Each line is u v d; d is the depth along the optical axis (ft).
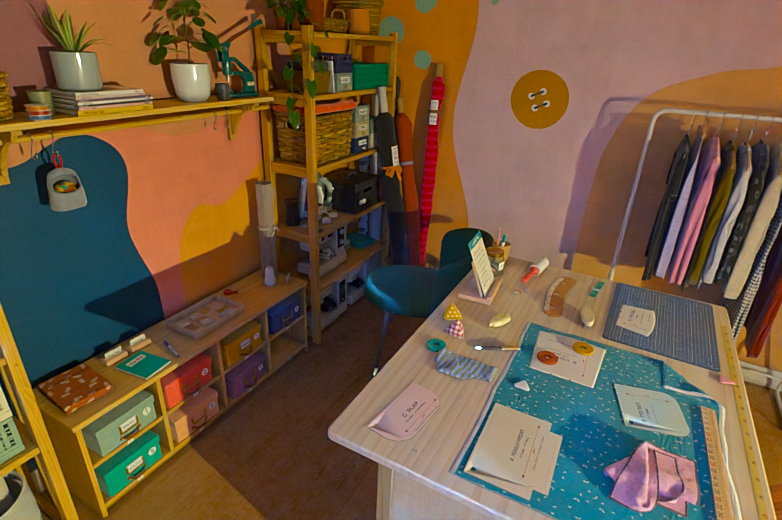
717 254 7.179
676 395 4.065
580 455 3.418
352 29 8.409
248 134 8.050
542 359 4.403
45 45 5.128
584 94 8.636
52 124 4.728
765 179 7.081
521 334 4.829
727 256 7.102
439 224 11.077
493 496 3.078
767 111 7.475
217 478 6.559
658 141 8.337
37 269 5.593
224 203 7.940
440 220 11.025
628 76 8.207
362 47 10.421
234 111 7.201
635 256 9.214
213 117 7.321
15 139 4.623
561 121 8.988
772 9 7.031
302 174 8.143
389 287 8.383
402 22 9.789
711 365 4.467
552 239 9.893
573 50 8.470
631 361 4.485
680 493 3.090
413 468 3.254
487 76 9.351
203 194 7.504
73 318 6.118
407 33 9.821
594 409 3.863
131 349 6.515
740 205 6.800
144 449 6.283
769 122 7.512
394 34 9.313
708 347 4.741
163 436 6.640
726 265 7.198
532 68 8.902
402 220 10.179
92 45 5.544
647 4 7.724
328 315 10.033
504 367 4.320
